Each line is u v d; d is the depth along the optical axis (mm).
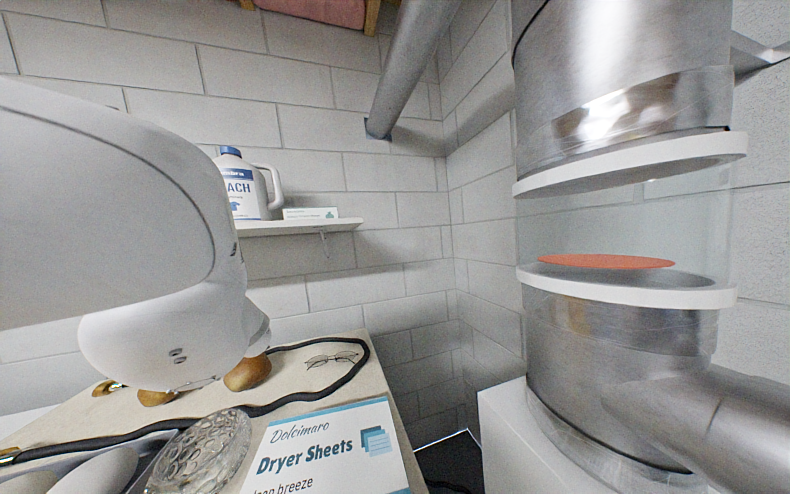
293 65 577
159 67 494
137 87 486
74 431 293
